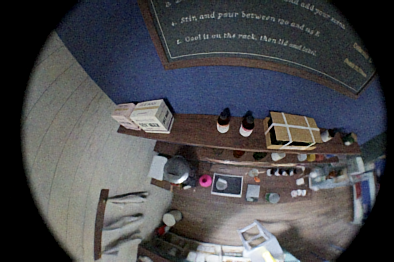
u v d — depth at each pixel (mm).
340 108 238
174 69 346
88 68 291
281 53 194
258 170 1044
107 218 439
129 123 530
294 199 757
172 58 287
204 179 1075
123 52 259
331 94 219
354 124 240
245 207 1489
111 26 147
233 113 536
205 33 201
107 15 104
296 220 1062
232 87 386
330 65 132
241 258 722
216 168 1140
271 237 661
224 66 308
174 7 132
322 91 236
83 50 185
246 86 364
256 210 1414
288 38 146
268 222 1226
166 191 1546
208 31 195
